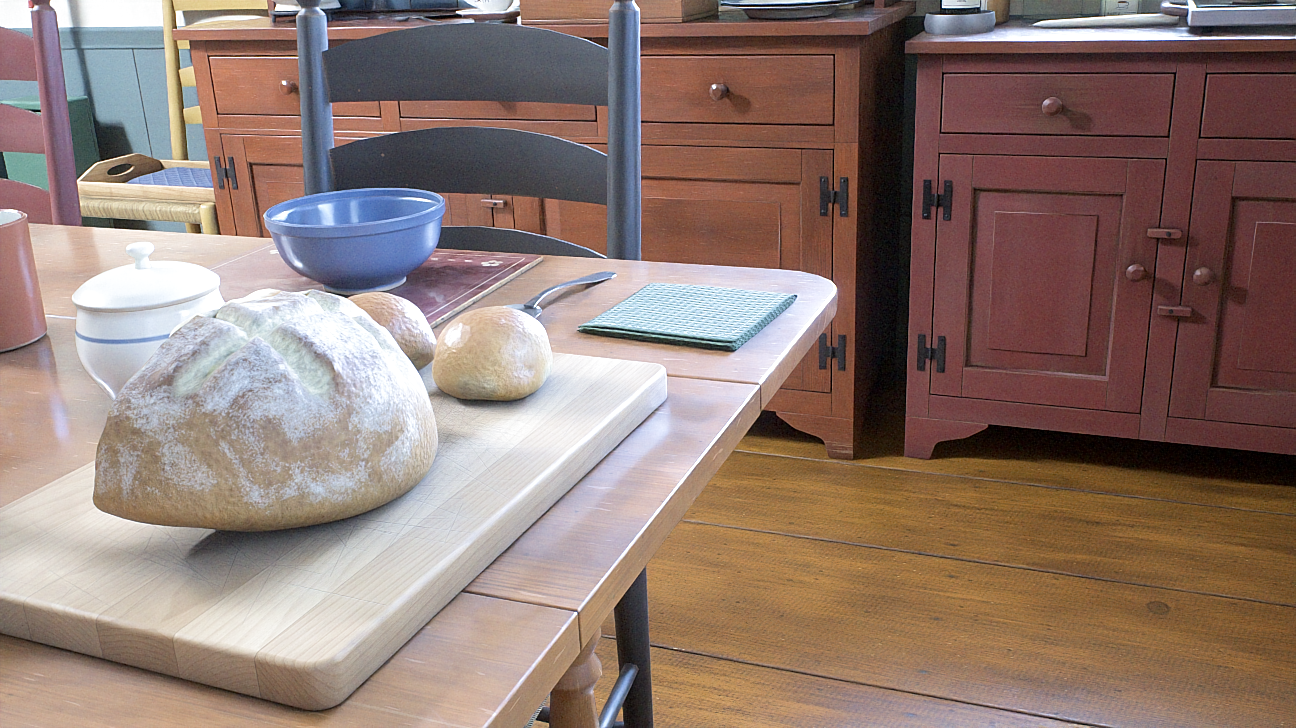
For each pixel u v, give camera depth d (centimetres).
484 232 129.8
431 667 50.7
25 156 332.5
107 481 53.3
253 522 54.5
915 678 175.1
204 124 276.0
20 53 164.2
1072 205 218.7
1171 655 177.8
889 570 204.1
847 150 225.0
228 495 53.6
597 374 76.6
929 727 164.4
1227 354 217.7
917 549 210.4
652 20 228.9
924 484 234.1
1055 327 226.6
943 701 169.8
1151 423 226.0
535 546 60.2
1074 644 181.4
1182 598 192.3
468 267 109.3
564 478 65.0
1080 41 207.0
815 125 226.3
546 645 51.9
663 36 227.9
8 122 168.0
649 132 237.9
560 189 125.0
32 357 91.5
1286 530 211.5
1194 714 164.8
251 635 49.5
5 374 88.0
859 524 219.7
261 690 48.7
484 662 50.9
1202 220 211.3
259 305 59.3
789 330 90.2
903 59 260.1
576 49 120.0
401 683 49.7
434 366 72.9
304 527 58.4
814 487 234.7
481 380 71.2
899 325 281.8
